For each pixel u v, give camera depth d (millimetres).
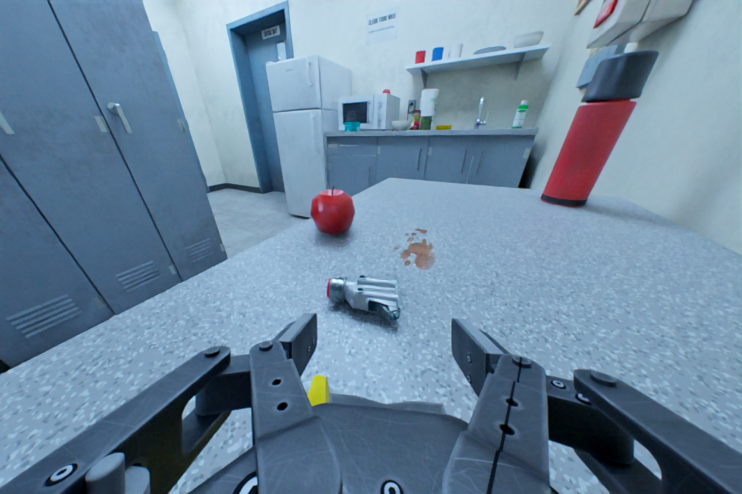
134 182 1004
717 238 323
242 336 176
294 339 92
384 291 193
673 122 447
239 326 186
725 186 329
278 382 57
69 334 920
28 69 712
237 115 3093
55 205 817
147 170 1027
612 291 218
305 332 106
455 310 198
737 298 207
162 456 54
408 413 53
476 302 207
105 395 138
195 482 103
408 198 534
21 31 688
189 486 101
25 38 696
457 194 561
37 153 760
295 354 93
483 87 1688
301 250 305
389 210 454
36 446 115
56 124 781
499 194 554
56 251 843
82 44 793
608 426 58
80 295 924
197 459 110
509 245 308
